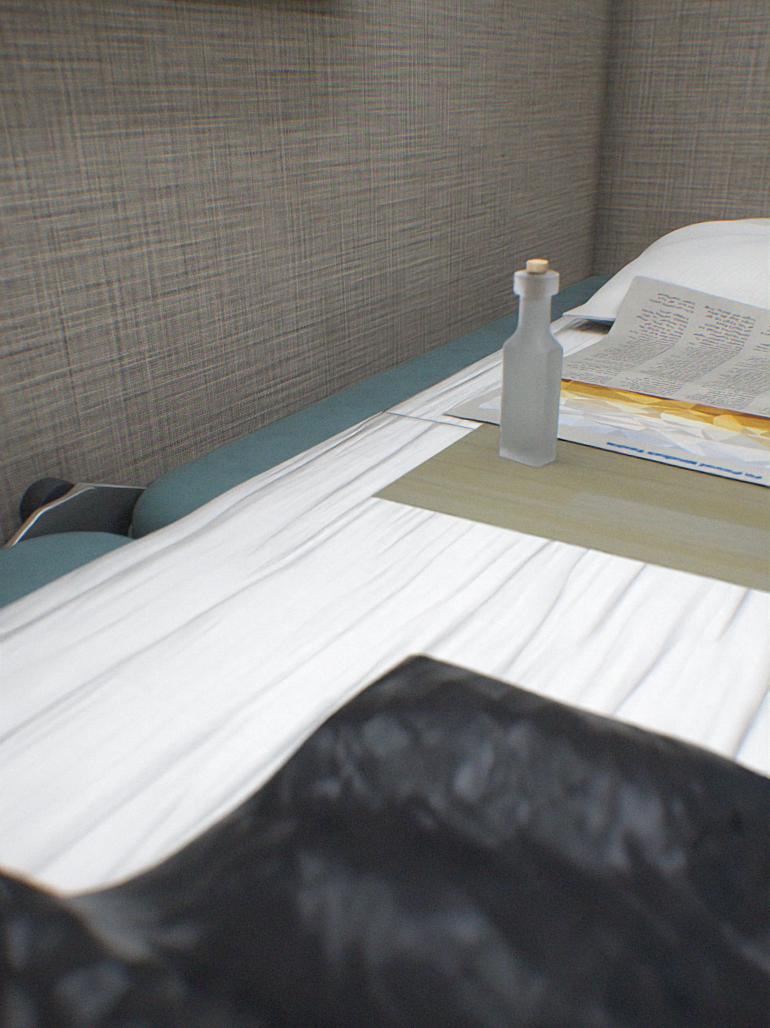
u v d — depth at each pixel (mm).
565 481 494
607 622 369
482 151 915
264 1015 183
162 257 587
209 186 609
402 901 232
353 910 232
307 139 683
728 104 1092
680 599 382
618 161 1181
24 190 494
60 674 339
